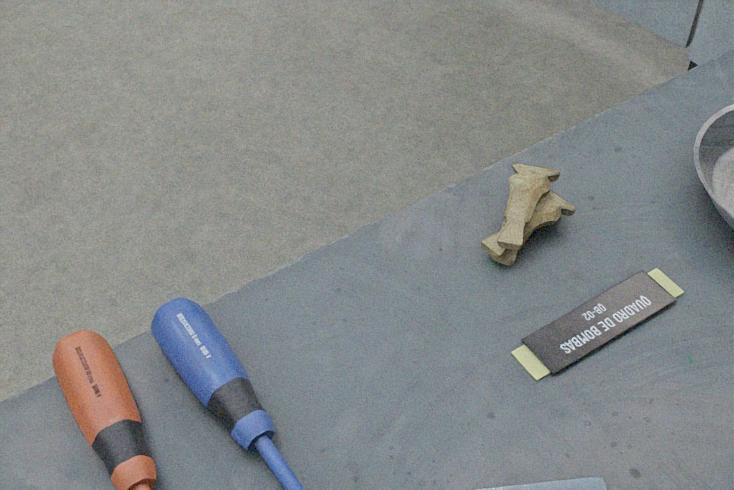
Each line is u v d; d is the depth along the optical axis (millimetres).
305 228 1756
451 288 562
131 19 2267
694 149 592
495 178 628
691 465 475
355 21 2234
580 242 585
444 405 504
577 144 650
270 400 510
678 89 690
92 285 1671
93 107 2031
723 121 618
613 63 2089
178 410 507
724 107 674
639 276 559
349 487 472
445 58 2120
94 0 2332
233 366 496
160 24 2248
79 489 475
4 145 1950
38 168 1896
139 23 2254
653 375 514
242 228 1761
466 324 542
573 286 560
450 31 2194
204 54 2157
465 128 1946
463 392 510
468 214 605
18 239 1757
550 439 488
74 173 1882
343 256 582
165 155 1913
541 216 575
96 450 474
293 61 2128
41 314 1628
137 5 2310
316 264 578
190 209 1801
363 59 2126
